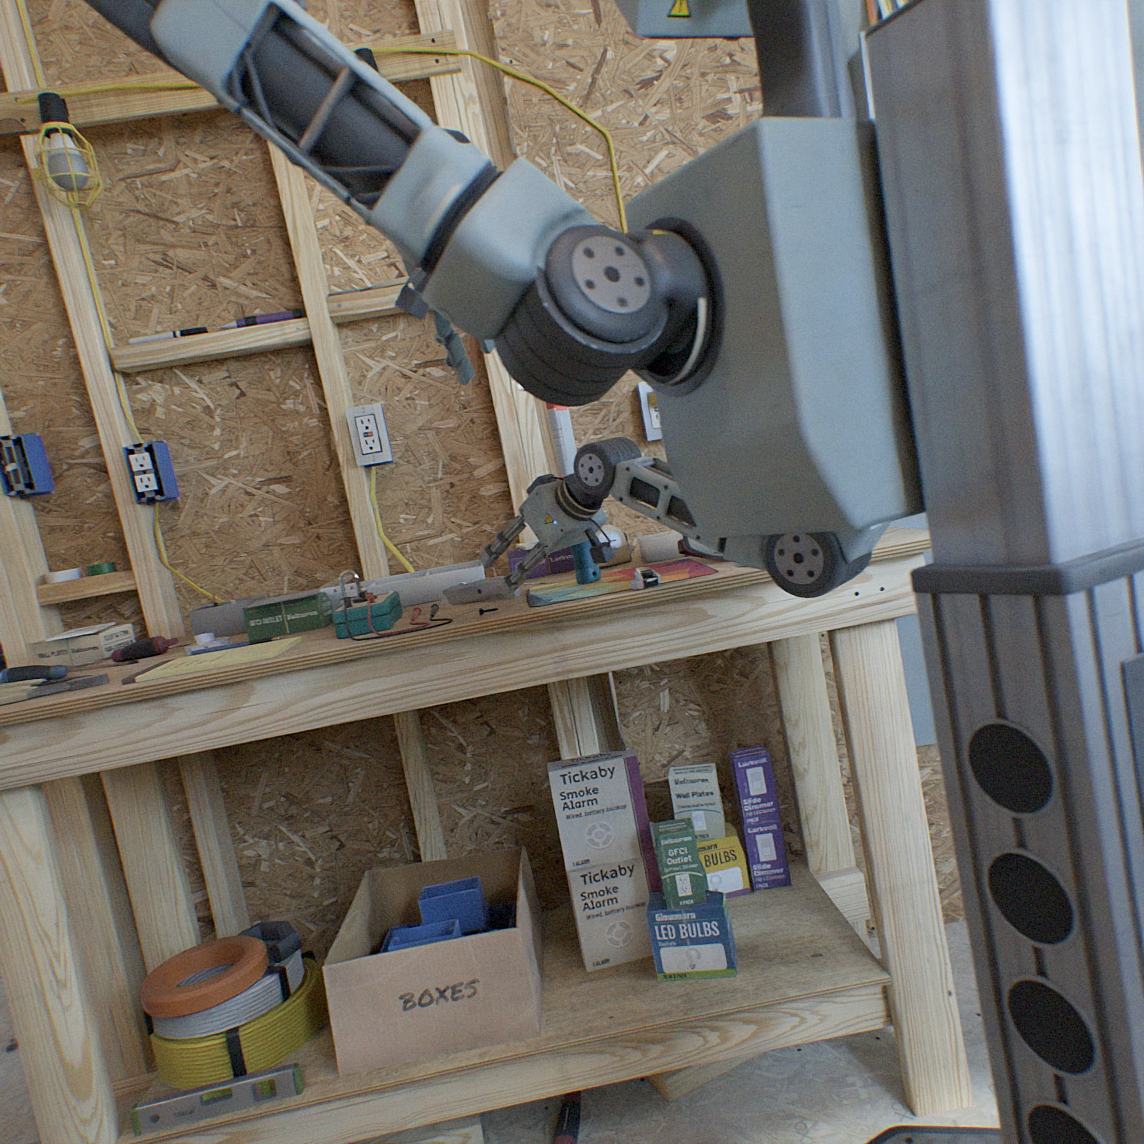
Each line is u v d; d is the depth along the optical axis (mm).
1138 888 605
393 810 1973
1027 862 636
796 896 1731
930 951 1441
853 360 649
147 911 1765
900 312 644
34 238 1821
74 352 1845
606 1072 1471
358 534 1834
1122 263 617
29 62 1742
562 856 2005
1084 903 614
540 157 1772
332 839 1972
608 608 1291
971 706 645
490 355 1814
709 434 712
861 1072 1585
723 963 1511
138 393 1859
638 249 659
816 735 1807
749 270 642
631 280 642
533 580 1682
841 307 643
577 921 1596
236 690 1302
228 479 1886
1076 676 577
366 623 1355
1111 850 592
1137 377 627
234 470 1884
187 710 1301
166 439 1871
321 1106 1449
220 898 1891
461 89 1763
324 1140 1455
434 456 1904
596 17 1754
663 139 1782
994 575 606
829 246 637
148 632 1832
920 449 652
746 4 805
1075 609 574
